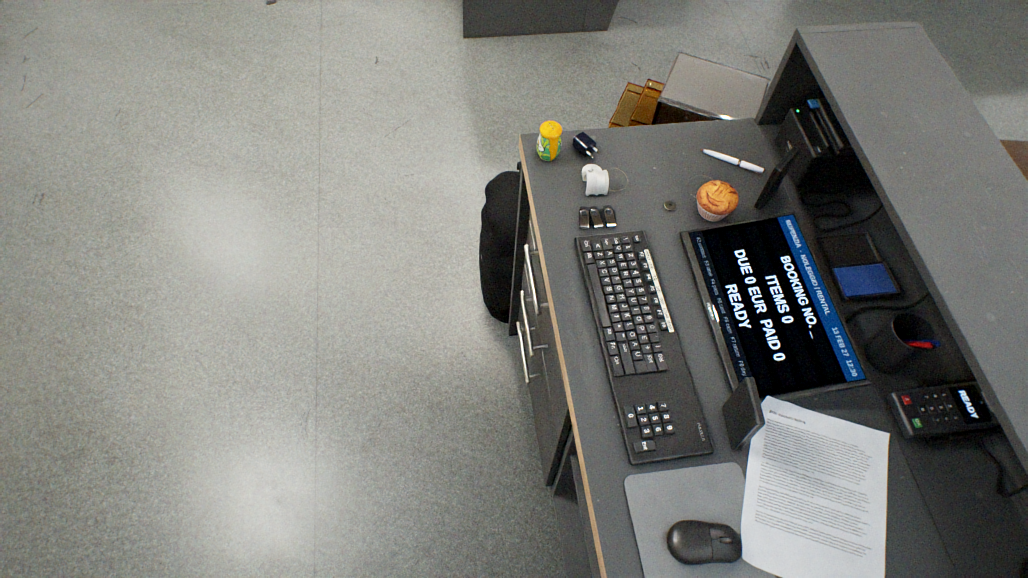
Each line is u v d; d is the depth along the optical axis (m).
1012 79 2.978
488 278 2.141
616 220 1.363
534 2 2.848
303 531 1.850
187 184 2.457
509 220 1.983
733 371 1.181
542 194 1.389
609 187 1.408
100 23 2.889
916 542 1.058
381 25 2.968
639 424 1.120
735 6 3.158
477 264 2.334
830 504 1.081
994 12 3.228
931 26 3.148
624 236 1.319
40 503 1.855
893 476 1.112
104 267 2.258
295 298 2.230
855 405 1.175
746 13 3.134
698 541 1.002
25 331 2.122
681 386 1.163
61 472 1.902
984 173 1.149
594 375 1.181
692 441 1.112
